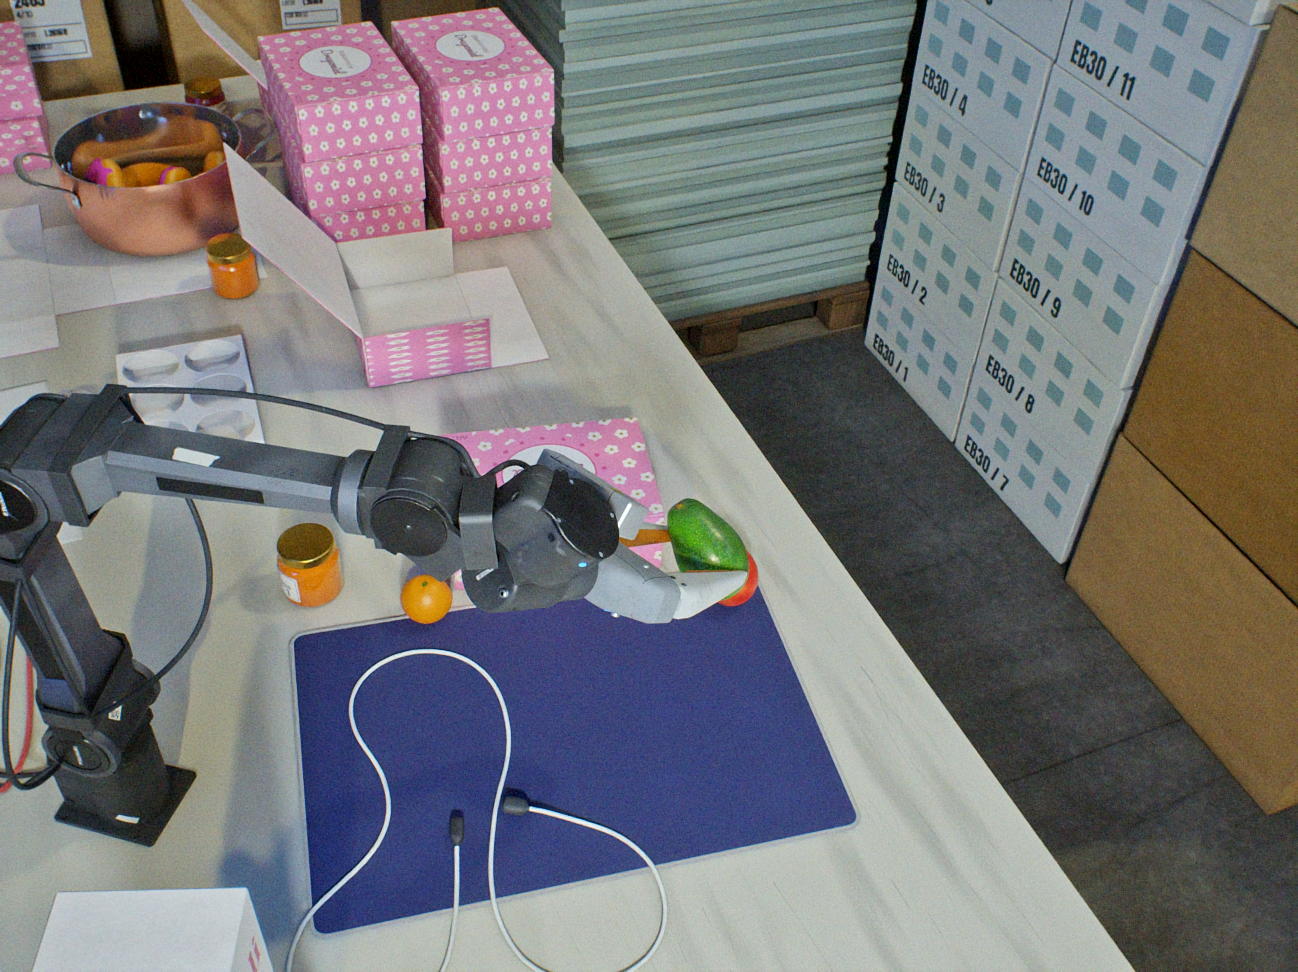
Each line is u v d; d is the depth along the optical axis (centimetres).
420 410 157.7
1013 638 252.1
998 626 254.2
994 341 269.5
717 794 118.6
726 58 261.7
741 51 262.1
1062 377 251.9
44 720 101.4
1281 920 209.8
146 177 188.2
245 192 151.5
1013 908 111.8
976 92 255.9
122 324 167.8
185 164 192.7
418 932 107.6
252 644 129.5
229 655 128.3
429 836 114.0
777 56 266.2
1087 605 258.6
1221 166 199.8
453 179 179.3
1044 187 243.5
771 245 298.9
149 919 68.1
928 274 287.0
